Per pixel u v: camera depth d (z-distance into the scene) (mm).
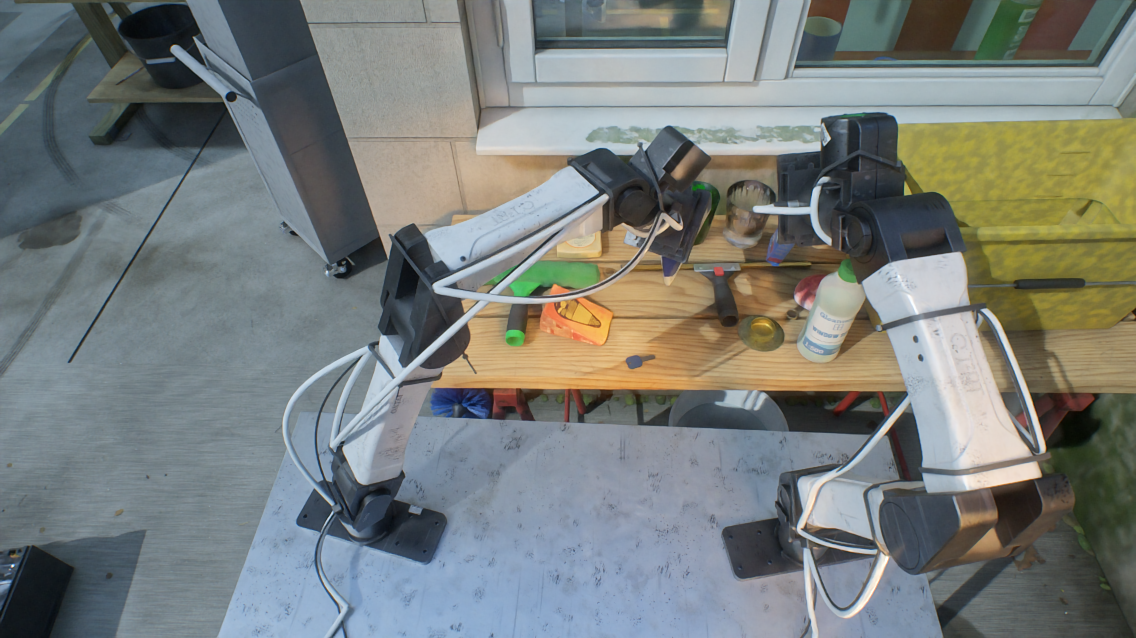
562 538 896
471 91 1177
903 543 544
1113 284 1007
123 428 1888
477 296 610
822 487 731
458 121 1219
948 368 504
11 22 3449
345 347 2059
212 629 1541
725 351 1121
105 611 1570
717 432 995
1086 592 1561
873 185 583
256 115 1796
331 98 1849
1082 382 1073
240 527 1696
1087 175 1142
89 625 1551
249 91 1712
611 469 960
